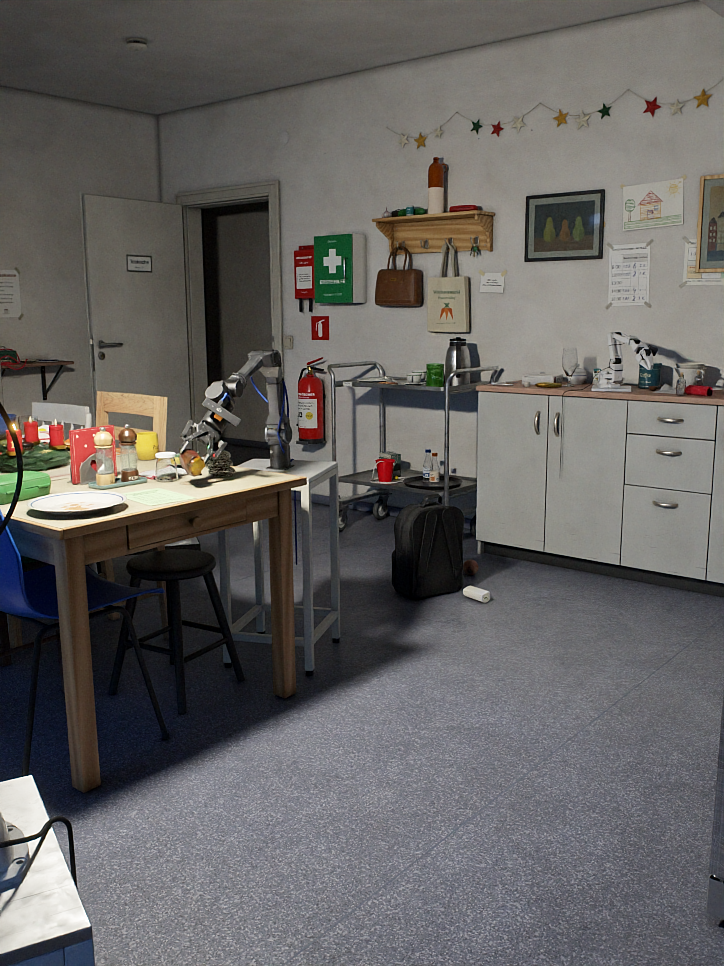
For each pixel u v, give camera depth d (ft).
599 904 6.450
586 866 6.896
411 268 17.335
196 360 21.884
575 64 14.771
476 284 16.578
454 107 16.295
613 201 14.734
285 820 7.562
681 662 10.848
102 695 10.050
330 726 9.269
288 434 10.640
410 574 13.139
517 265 15.999
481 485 15.380
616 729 9.142
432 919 6.312
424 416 17.764
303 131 18.566
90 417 12.357
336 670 10.707
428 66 16.498
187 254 21.348
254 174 19.602
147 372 20.674
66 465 10.373
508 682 10.321
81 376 20.512
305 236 18.966
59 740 8.997
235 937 6.142
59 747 8.852
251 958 5.940
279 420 10.533
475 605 13.005
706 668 10.659
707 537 13.084
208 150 20.368
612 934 6.136
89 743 7.960
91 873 6.854
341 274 17.929
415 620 12.401
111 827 7.470
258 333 27.232
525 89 15.387
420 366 17.640
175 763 8.529
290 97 18.643
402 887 6.668
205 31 14.842
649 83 14.077
